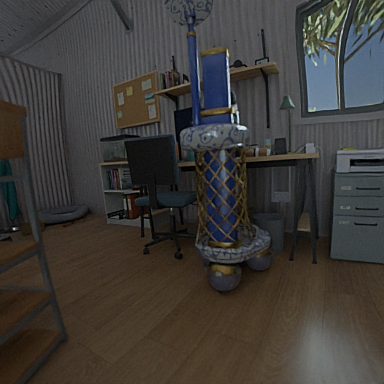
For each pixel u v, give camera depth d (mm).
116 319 1060
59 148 3595
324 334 847
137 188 2675
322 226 1974
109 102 3039
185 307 1125
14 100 2948
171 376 728
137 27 2594
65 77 3480
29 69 3106
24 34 3699
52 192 3527
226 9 2025
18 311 728
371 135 1654
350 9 1639
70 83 3430
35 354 775
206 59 1057
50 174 3497
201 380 705
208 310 1090
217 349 845
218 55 1033
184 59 2360
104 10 2803
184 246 1940
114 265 1667
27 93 3089
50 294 854
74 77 3344
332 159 1847
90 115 3270
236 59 2081
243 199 1144
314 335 851
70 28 3217
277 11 1824
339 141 1793
